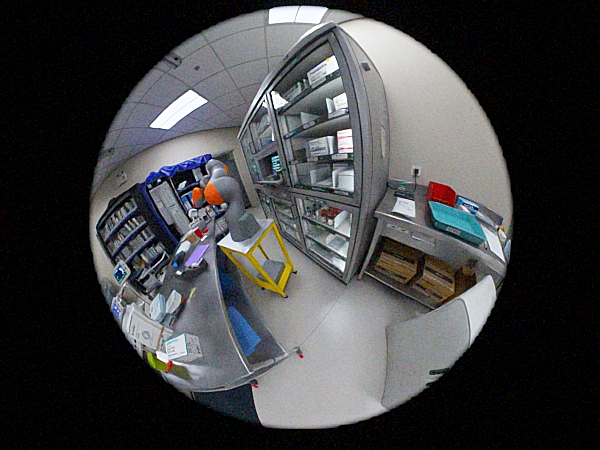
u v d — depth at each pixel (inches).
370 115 10.46
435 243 11.78
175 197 56.84
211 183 19.50
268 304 38.07
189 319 8.53
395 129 20.86
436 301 13.69
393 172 29.07
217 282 16.25
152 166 37.40
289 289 43.64
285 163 30.77
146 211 31.09
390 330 17.19
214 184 19.35
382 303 28.31
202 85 19.27
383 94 13.76
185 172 64.65
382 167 20.73
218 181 19.83
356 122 11.41
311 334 25.80
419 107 10.80
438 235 11.08
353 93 8.69
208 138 74.92
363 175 15.43
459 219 9.87
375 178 17.84
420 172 21.20
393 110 17.46
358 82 7.05
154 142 29.84
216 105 43.58
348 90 8.78
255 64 21.12
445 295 11.06
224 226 91.80
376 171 17.36
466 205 9.05
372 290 34.30
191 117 39.42
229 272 37.34
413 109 12.64
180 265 20.67
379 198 25.87
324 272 48.25
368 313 27.23
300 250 60.25
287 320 31.48
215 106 44.05
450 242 8.97
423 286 18.66
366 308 29.09
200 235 33.53
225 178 20.88
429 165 17.93
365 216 19.25
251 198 139.93
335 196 22.61
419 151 18.62
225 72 18.93
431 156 16.17
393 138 23.07
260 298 40.80
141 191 25.87
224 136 88.22
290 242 67.84
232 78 25.59
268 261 45.47
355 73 6.20
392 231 20.14
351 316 28.37
